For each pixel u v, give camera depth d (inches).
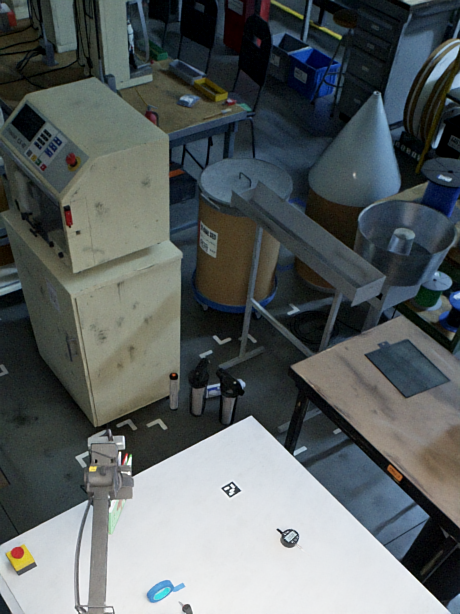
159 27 223.04
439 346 90.83
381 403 84.36
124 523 71.53
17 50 140.10
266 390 124.87
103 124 80.20
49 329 108.37
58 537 70.35
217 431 118.69
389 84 166.32
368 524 107.63
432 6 154.72
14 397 122.63
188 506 72.98
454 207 117.56
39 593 66.47
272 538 70.76
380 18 158.89
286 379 126.67
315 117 188.05
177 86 131.68
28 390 123.74
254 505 73.22
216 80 200.58
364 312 138.62
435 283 123.44
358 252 100.92
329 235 92.37
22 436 117.18
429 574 86.37
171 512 72.48
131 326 99.61
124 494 54.01
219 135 181.04
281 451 77.80
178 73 133.60
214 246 120.07
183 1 155.80
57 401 122.24
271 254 122.52
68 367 110.07
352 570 68.66
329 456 115.79
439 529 85.74
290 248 94.38
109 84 99.75
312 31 223.42
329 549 70.09
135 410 121.29
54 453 115.06
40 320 110.83
